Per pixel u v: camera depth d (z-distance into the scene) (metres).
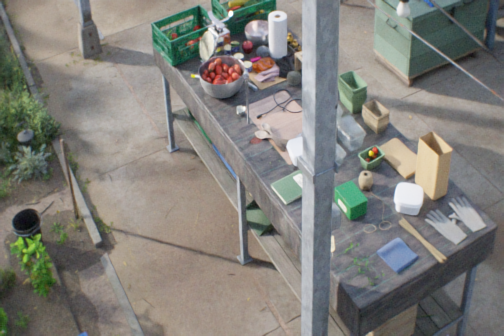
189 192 5.008
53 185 5.116
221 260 4.515
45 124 5.432
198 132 5.073
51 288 4.352
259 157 3.921
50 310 4.222
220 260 4.515
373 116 3.995
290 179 3.748
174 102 5.842
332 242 3.419
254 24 4.878
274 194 3.688
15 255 4.600
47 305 4.250
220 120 4.189
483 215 3.505
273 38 4.611
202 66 4.414
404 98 5.758
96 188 5.080
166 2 7.182
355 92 4.105
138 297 4.311
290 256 4.150
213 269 4.460
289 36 4.742
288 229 3.609
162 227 4.759
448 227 3.453
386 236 3.434
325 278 3.133
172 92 5.952
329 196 2.910
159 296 4.312
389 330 3.553
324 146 2.767
